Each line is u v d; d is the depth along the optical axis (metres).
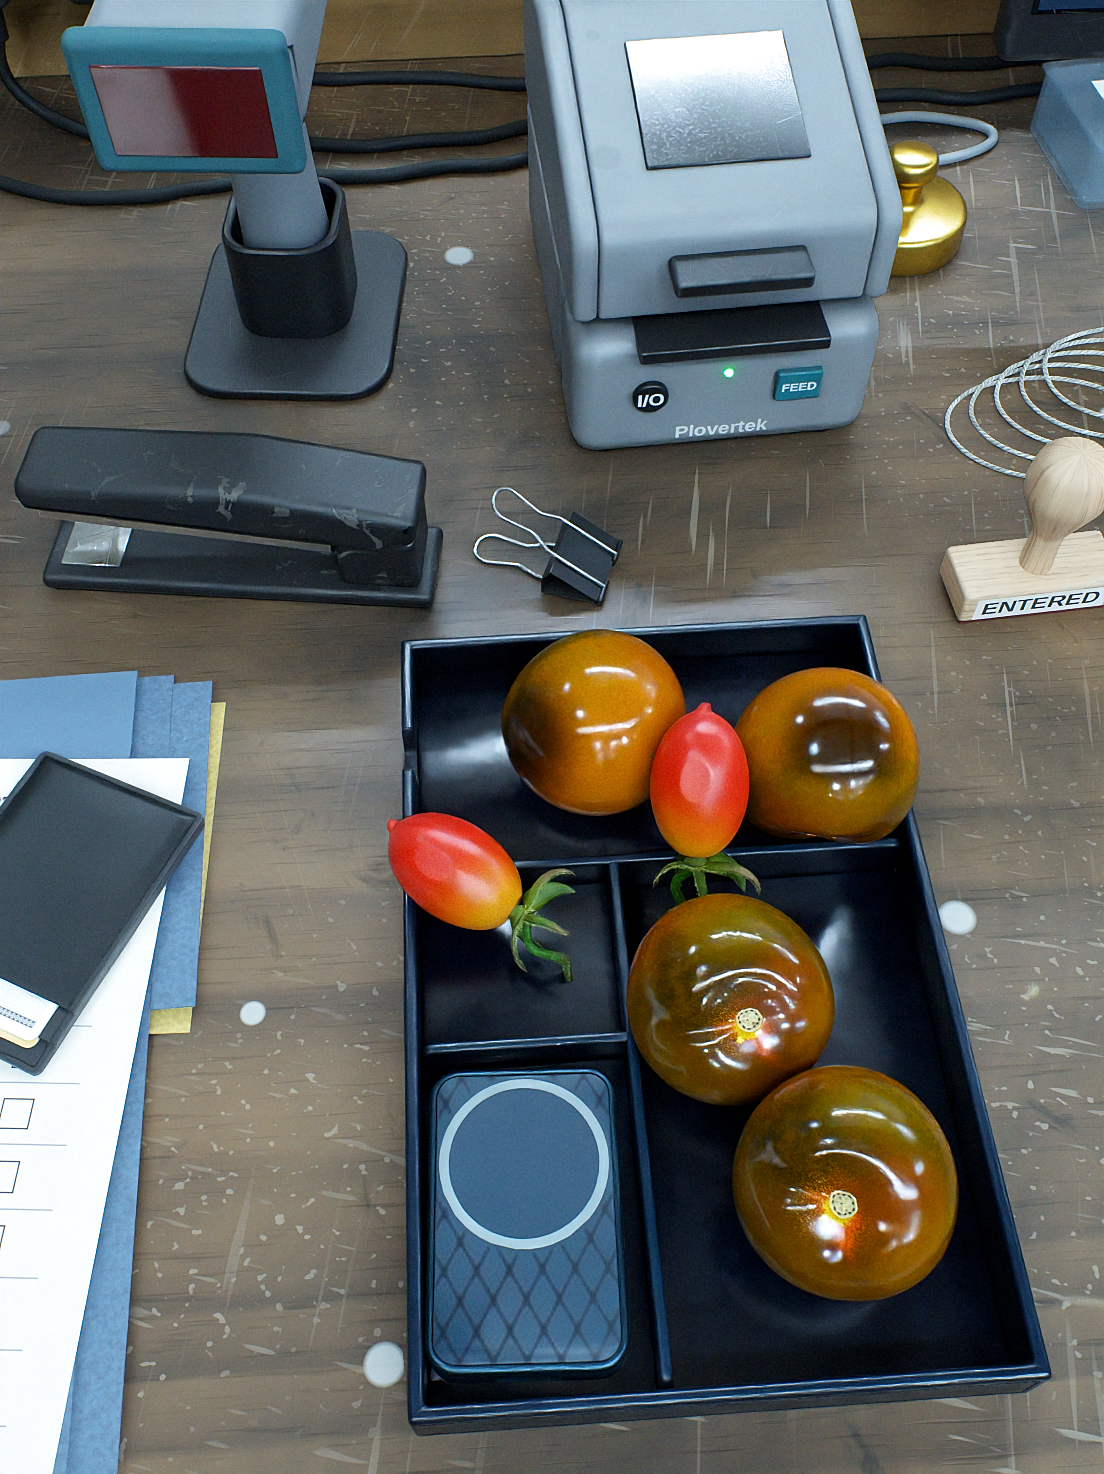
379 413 0.589
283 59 0.430
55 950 0.433
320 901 0.462
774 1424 0.374
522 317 0.622
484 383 0.599
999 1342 0.380
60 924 0.438
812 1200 0.356
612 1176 0.386
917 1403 0.376
